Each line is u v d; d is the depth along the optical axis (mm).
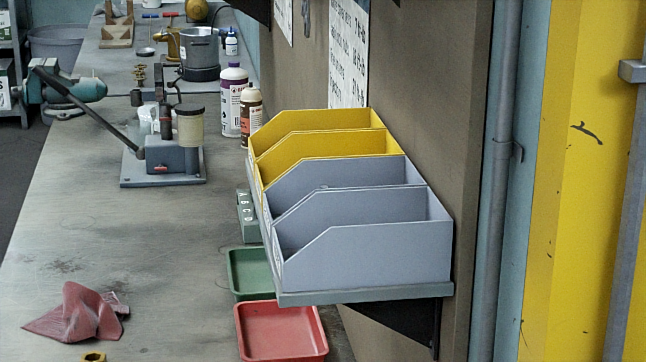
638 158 782
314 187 1224
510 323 949
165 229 2259
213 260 2103
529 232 886
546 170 836
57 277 2020
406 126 1251
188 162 2552
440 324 1133
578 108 780
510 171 927
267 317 1856
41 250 2145
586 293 847
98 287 1979
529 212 882
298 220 1115
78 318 1772
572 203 811
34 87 3067
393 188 1121
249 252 2083
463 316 1072
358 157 1228
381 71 1385
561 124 798
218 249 2157
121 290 1967
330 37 1796
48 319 1848
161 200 2429
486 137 994
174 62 3823
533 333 887
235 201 2427
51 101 3090
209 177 2587
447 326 1103
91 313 1795
